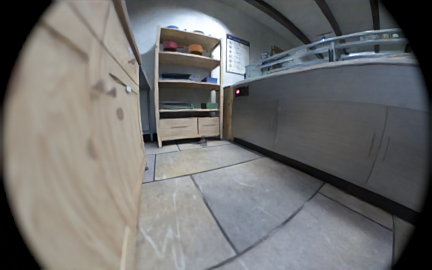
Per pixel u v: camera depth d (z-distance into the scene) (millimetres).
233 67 2122
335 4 887
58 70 77
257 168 994
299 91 795
